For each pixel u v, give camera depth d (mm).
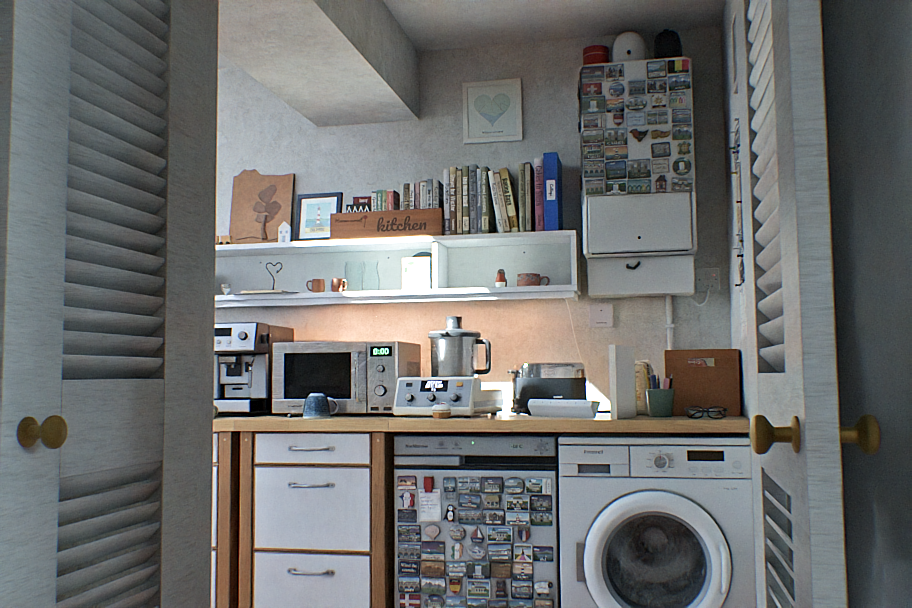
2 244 1018
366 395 3230
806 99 851
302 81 3234
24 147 1050
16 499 1021
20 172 1042
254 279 3817
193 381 1428
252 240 3772
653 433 3019
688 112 3210
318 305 3758
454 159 3688
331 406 3252
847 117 1152
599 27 3513
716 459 2794
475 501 2940
